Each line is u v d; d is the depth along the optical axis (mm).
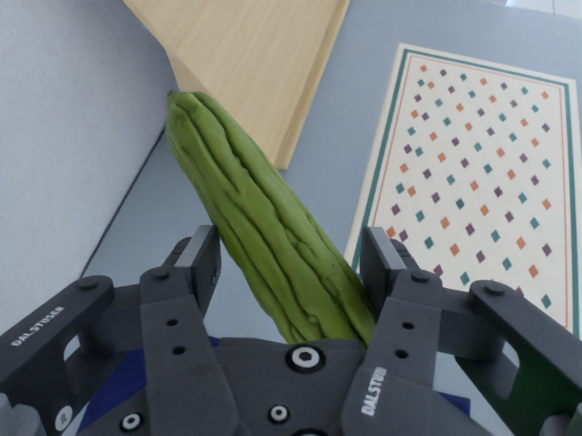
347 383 66
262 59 438
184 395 53
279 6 465
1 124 279
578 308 388
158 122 499
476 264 413
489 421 343
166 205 456
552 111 509
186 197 461
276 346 77
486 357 95
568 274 405
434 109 514
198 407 51
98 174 408
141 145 475
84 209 401
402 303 80
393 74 546
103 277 100
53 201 353
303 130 503
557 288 398
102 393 361
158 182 472
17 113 290
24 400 69
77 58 334
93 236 429
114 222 448
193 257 114
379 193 456
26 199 321
